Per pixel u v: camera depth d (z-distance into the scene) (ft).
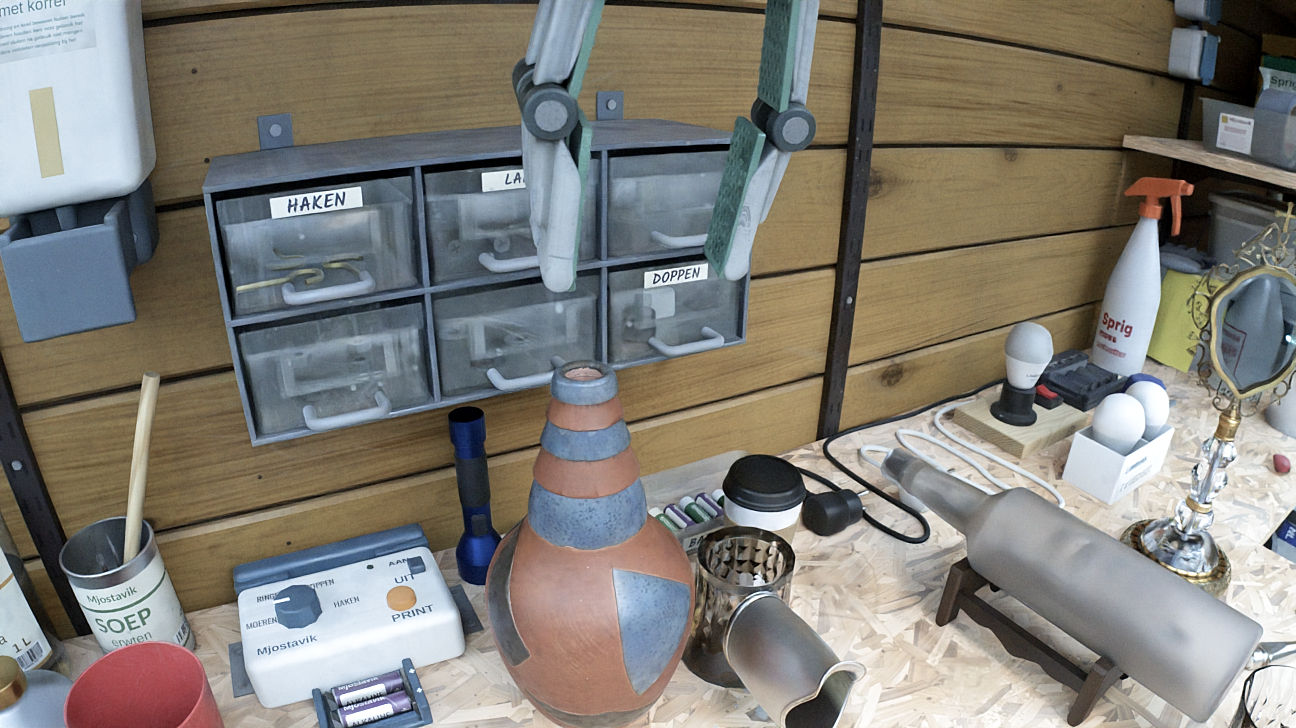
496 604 1.354
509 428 2.146
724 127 2.125
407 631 1.622
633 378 2.298
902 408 3.044
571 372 1.311
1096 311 3.672
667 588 1.353
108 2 1.039
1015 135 2.802
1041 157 2.943
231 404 1.713
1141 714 1.493
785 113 0.944
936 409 3.016
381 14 1.560
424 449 2.033
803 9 0.868
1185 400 3.099
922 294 2.841
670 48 1.947
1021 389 2.718
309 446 1.859
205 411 1.684
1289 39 3.429
